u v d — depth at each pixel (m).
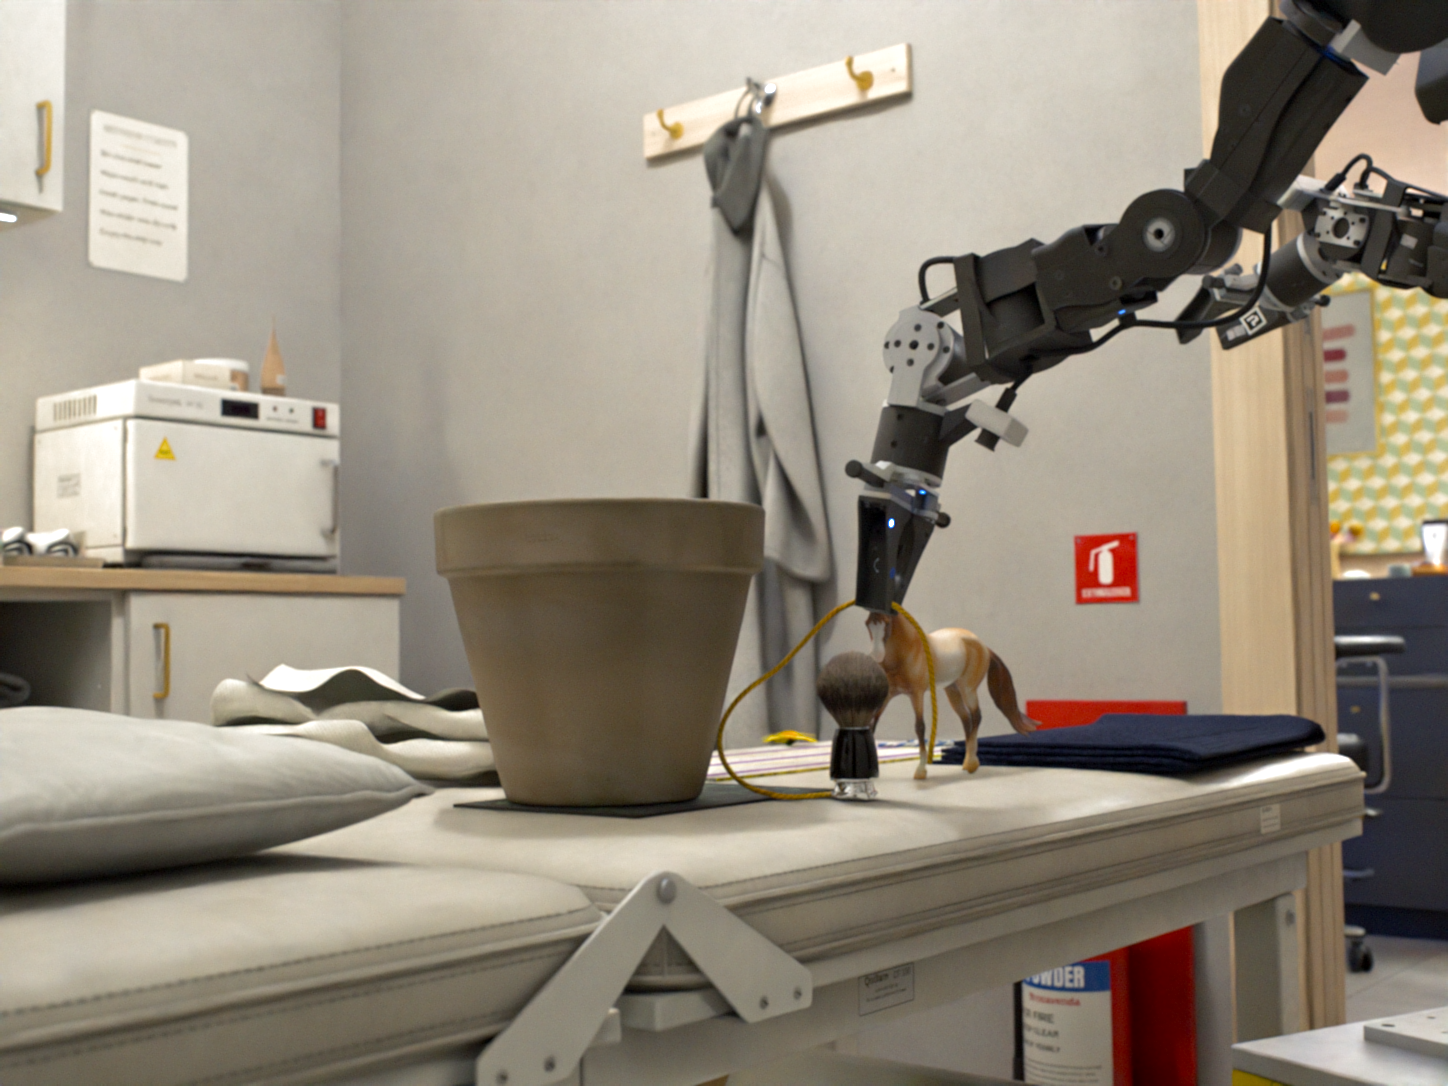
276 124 3.519
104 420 2.889
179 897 0.808
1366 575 4.540
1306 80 1.082
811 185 2.848
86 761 0.839
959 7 2.678
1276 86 1.085
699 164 3.005
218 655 2.809
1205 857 1.480
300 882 0.858
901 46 2.722
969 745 1.499
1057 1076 2.282
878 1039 2.699
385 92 3.557
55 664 2.787
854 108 2.798
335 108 3.640
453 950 0.804
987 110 2.639
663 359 3.040
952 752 1.609
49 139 2.731
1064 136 2.553
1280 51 1.080
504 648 1.194
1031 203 2.584
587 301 3.164
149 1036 0.676
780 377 2.729
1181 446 2.417
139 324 3.248
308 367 3.552
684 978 0.938
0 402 3.023
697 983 0.951
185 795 0.855
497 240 3.324
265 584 2.879
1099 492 2.495
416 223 3.478
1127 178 2.485
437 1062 0.806
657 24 3.081
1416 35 1.055
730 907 0.958
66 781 0.810
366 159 3.587
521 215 3.284
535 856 1.016
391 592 3.089
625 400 3.094
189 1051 0.690
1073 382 2.528
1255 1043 1.132
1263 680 2.314
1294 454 2.313
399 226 3.511
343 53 3.651
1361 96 4.788
